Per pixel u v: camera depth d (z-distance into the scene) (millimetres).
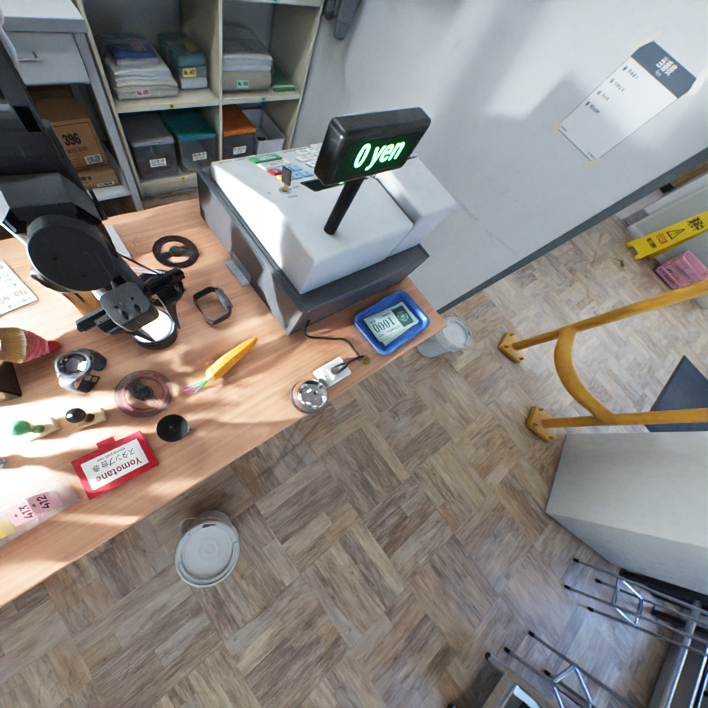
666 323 2713
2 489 368
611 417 1488
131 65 1141
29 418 400
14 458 382
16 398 404
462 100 1039
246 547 1199
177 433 369
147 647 1018
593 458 1661
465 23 931
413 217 454
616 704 1405
